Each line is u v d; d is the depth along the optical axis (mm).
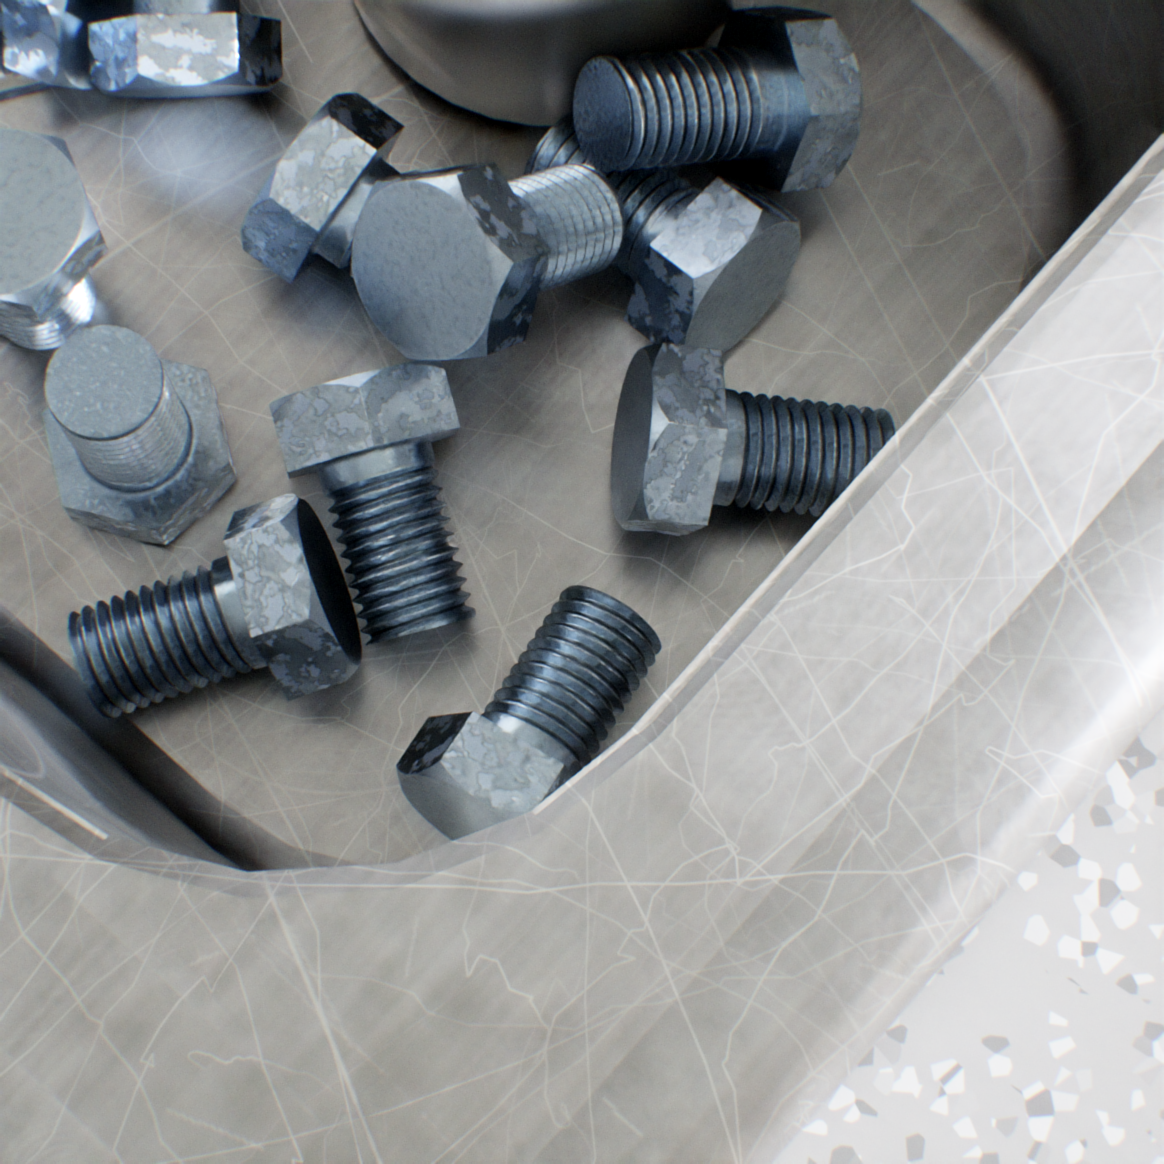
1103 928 286
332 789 463
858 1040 282
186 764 465
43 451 479
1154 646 289
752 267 462
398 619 452
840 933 283
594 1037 282
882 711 290
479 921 285
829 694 290
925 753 288
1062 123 486
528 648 457
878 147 490
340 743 465
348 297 485
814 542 297
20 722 367
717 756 289
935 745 288
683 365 450
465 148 491
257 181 490
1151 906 287
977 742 287
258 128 493
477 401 480
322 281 485
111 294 486
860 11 496
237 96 494
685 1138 278
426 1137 280
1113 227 303
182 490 464
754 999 281
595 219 459
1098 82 470
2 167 447
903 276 484
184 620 450
